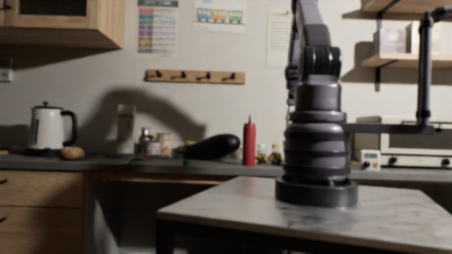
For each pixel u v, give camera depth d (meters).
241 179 1.148
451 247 0.519
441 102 1.744
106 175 1.317
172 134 1.747
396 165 1.427
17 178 1.298
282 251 1.315
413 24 1.600
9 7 1.385
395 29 1.599
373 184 1.732
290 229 0.599
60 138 1.528
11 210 1.297
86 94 1.748
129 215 1.734
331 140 0.786
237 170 1.284
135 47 1.748
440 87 1.744
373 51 1.656
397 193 0.972
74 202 1.297
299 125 0.814
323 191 0.763
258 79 1.746
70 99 1.748
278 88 1.746
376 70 1.738
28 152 1.464
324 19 1.746
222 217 0.653
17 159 1.333
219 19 1.745
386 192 0.983
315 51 0.827
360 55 1.746
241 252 1.198
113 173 1.317
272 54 1.744
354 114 1.745
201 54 1.747
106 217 1.540
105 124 1.748
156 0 1.746
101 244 1.487
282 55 1.744
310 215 0.689
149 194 1.734
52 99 1.748
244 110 1.746
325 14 1.746
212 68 1.747
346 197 0.774
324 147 0.785
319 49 0.830
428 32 0.730
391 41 1.598
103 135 1.747
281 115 1.746
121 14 1.695
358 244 0.561
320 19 0.957
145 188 1.734
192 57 1.747
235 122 1.746
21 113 1.749
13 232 1.297
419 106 0.774
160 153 1.610
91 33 1.462
